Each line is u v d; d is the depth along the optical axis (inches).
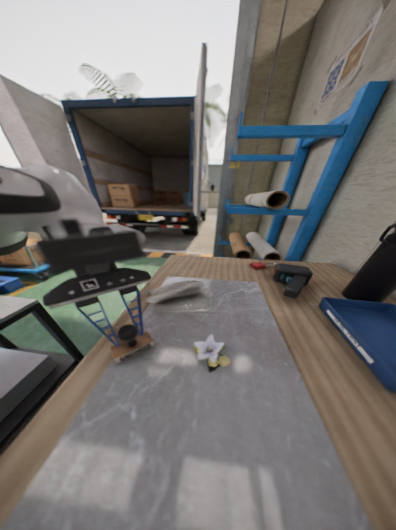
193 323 12.18
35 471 5.56
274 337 11.10
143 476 5.46
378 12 21.95
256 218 69.00
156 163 189.27
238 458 5.88
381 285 13.45
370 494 5.27
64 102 82.31
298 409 7.30
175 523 4.68
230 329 11.70
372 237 19.53
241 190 63.21
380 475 5.64
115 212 114.52
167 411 7.13
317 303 15.04
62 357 27.99
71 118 85.84
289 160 37.34
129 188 112.30
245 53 42.98
